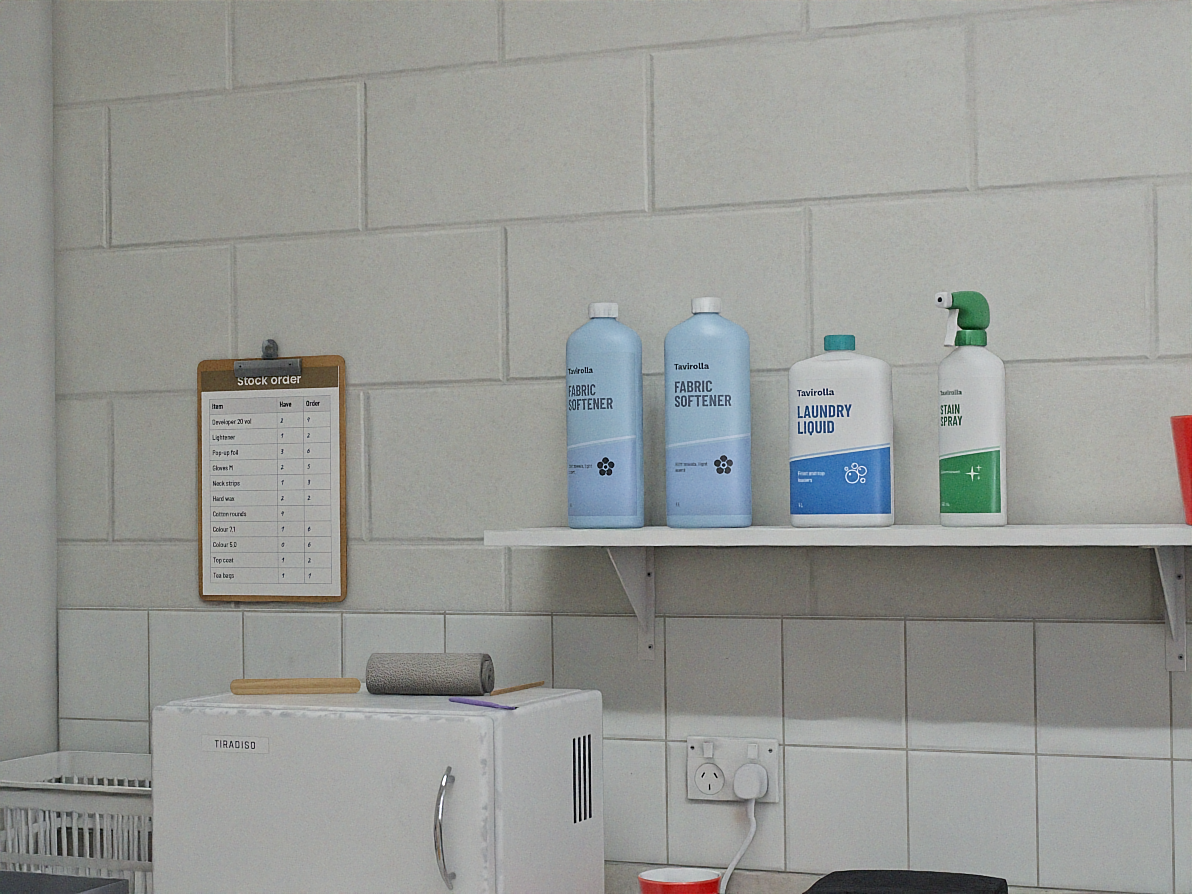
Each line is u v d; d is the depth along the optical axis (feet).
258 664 9.510
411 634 9.210
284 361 9.431
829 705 8.475
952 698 8.282
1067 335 8.135
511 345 9.052
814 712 8.499
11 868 8.816
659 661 8.760
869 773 8.409
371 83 9.328
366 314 9.328
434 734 7.518
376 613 9.278
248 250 9.566
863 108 8.458
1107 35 8.086
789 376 8.154
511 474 9.047
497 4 9.092
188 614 9.656
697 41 8.735
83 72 9.926
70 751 9.787
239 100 9.592
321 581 9.367
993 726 8.218
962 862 8.261
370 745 7.617
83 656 9.879
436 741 7.514
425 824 7.528
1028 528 7.523
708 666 8.677
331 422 9.359
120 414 9.828
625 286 8.850
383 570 9.283
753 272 8.631
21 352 9.760
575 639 8.908
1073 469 8.122
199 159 9.672
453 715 7.519
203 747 7.889
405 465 9.246
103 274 9.872
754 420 8.624
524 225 9.033
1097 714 8.064
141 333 9.787
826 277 8.511
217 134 9.636
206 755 7.886
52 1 9.998
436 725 7.515
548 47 8.997
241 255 9.580
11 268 9.707
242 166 9.582
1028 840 8.162
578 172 8.938
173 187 9.725
